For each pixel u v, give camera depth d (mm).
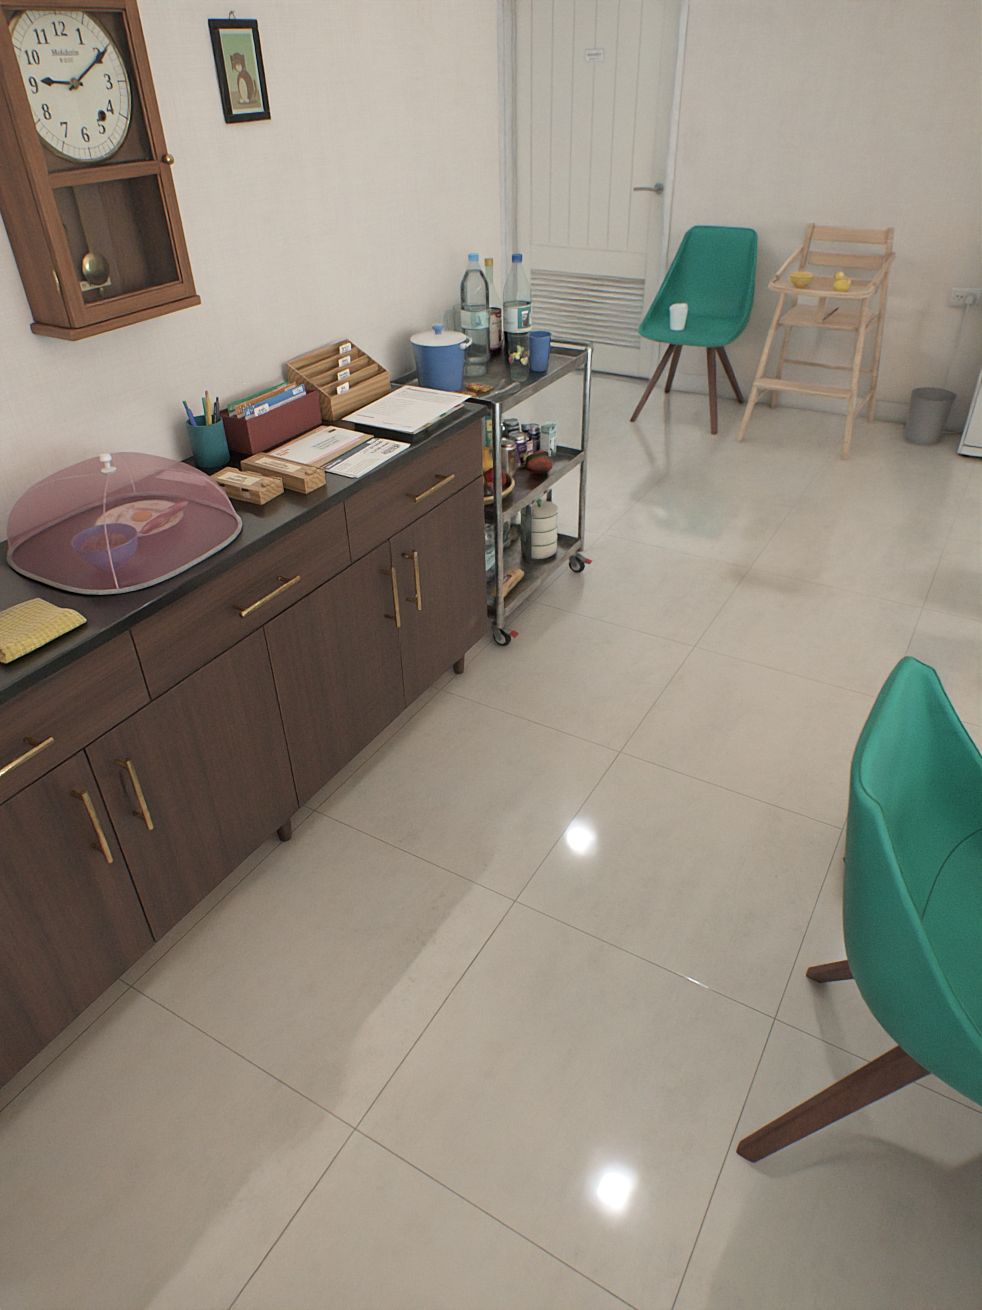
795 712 2599
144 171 1672
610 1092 1671
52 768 1482
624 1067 1711
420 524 2249
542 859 2152
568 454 3086
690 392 4997
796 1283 1411
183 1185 1554
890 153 3989
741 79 4141
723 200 4432
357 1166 1572
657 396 4955
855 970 1249
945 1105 1638
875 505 3733
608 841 2195
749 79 4125
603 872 2113
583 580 3270
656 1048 1741
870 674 2745
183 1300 1412
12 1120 1657
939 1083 1672
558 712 2625
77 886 1593
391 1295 1410
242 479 1904
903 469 4035
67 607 1535
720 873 2103
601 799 2318
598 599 3156
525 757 2462
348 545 2011
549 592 3204
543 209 5013
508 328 2841
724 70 4158
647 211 4730
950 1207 1497
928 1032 1172
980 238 3975
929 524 3576
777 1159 1566
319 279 2320
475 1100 1664
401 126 2434
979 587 3160
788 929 1966
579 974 1883
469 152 2731
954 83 3759
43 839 1499
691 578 3263
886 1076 1398
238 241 2059
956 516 3629
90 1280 1439
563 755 2465
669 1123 1621
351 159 2303
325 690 2087
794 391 4078
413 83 2429
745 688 2701
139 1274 1444
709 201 4467
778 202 4312
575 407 4838
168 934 1995
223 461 2049
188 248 1947
